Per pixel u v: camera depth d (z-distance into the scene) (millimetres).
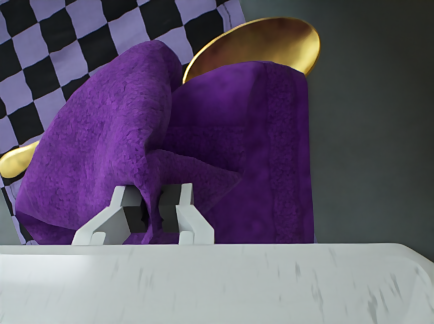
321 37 209
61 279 116
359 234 218
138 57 172
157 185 149
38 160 207
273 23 198
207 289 105
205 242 127
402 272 99
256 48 210
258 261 109
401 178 209
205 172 171
